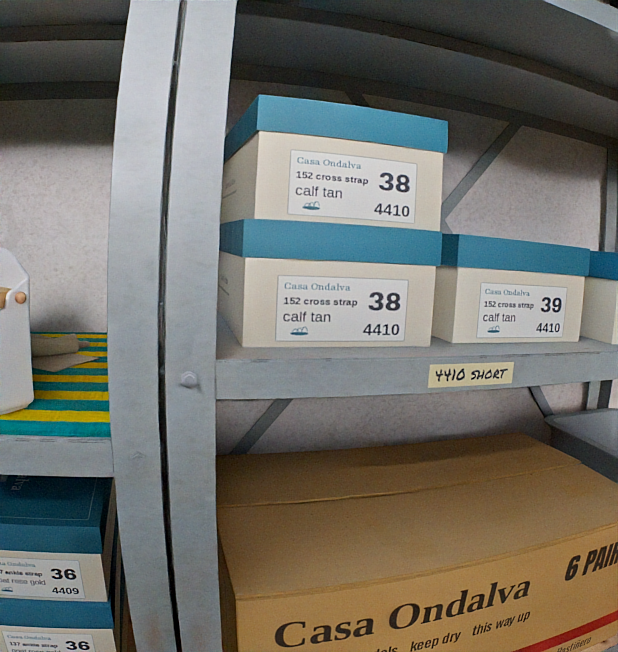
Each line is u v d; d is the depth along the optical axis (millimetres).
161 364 832
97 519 453
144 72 334
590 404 1071
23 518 430
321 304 441
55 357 588
